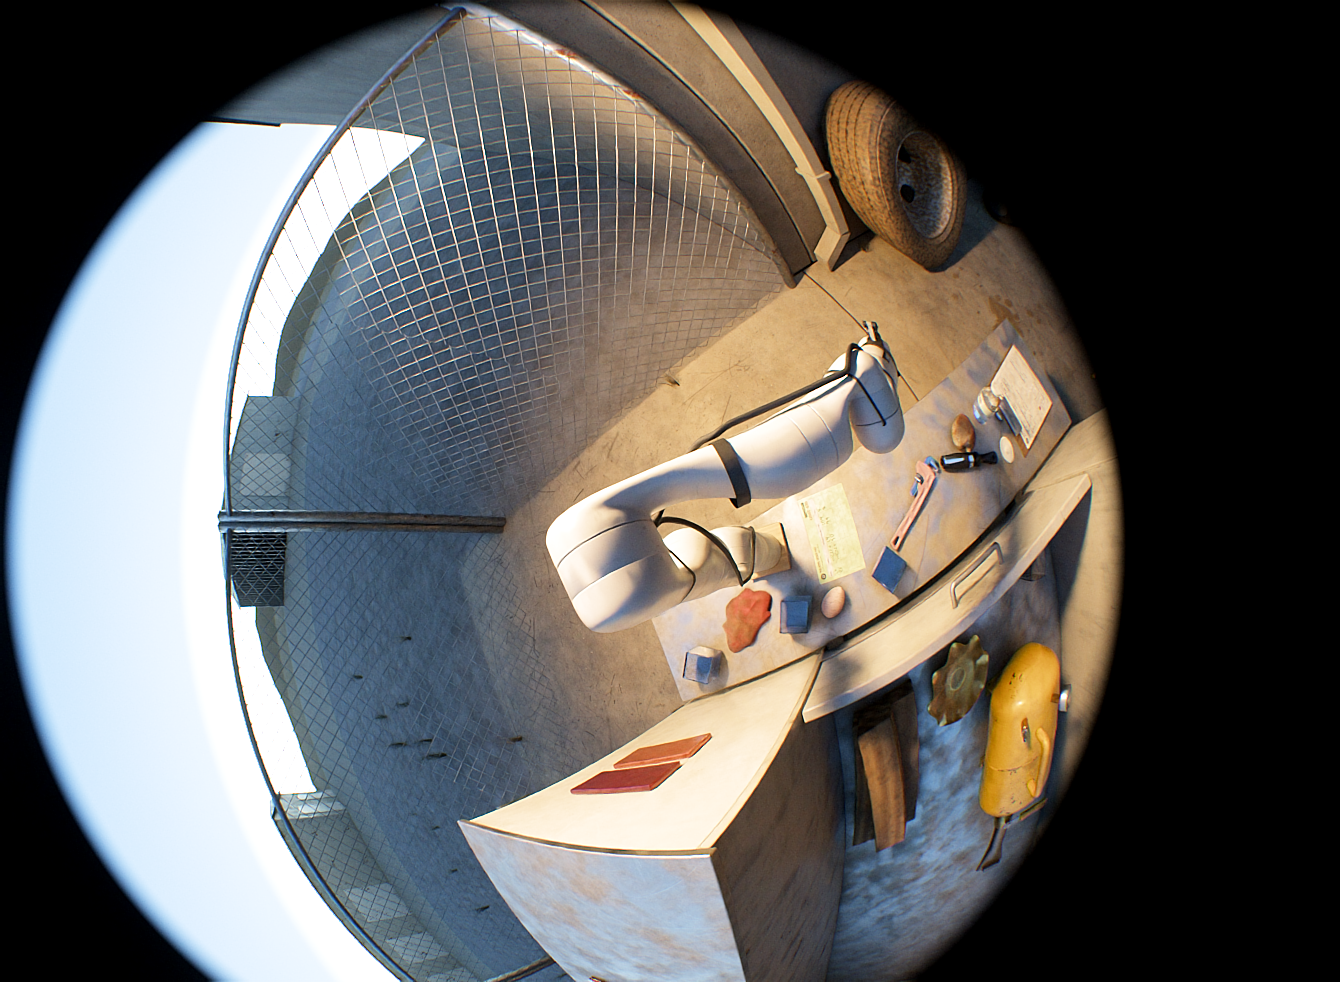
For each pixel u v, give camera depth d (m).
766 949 0.151
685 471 0.290
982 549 0.345
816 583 0.781
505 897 0.439
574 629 2.117
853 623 0.697
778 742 0.405
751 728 0.534
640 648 1.814
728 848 0.239
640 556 0.286
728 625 0.936
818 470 0.255
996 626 0.279
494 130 1.397
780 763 0.371
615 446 1.911
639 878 0.252
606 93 0.282
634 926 0.243
